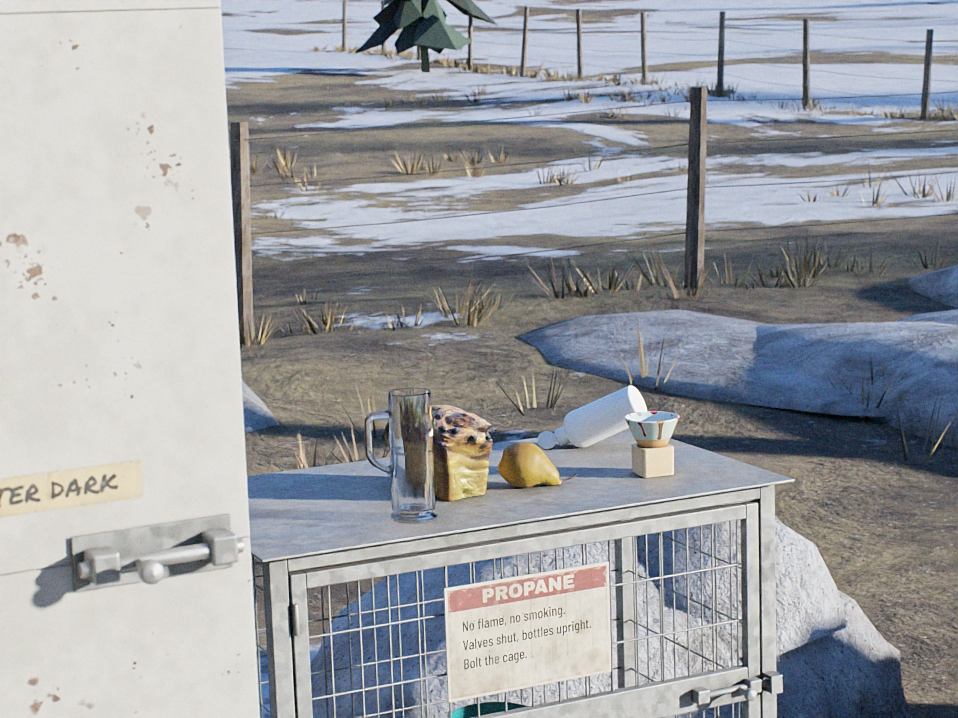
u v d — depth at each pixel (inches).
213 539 60.83
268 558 117.26
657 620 179.82
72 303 58.99
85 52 58.16
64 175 58.36
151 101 59.28
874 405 333.11
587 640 128.79
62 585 60.01
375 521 125.24
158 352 60.44
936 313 393.91
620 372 372.16
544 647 127.46
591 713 129.81
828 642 190.08
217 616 62.50
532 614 126.74
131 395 60.22
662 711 132.21
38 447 59.09
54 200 58.32
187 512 61.57
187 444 61.27
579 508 126.79
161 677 61.90
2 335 58.14
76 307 59.06
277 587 118.94
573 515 127.16
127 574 60.76
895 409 329.11
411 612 183.27
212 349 61.23
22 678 59.82
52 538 59.67
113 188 59.10
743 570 134.00
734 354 372.11
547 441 144.66
